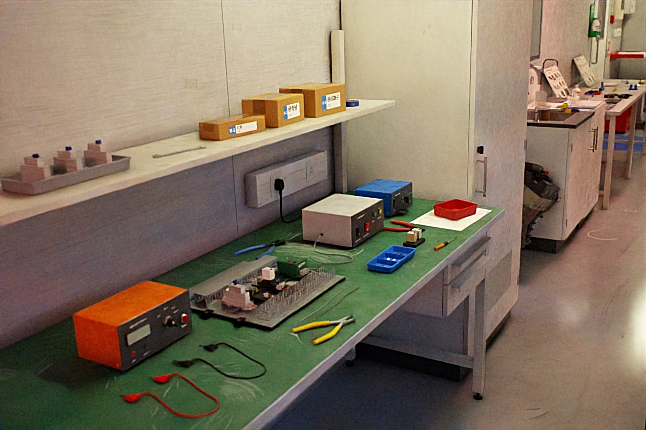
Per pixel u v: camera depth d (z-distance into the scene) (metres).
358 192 2.755
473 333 3.133
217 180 2.413
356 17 2.947
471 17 2.699
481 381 2.976
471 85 2.770
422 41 2.825
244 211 2.569
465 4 2.698
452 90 2.813
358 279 2.111
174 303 1.719
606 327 3.636
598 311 3.825
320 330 1.784
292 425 2.870
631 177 6.663
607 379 3.139
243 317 1.837
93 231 1.968
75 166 1.622
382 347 3.323
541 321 3.728
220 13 2.324
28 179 1.579
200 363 1.637
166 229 2.223
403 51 2.878
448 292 2.476
